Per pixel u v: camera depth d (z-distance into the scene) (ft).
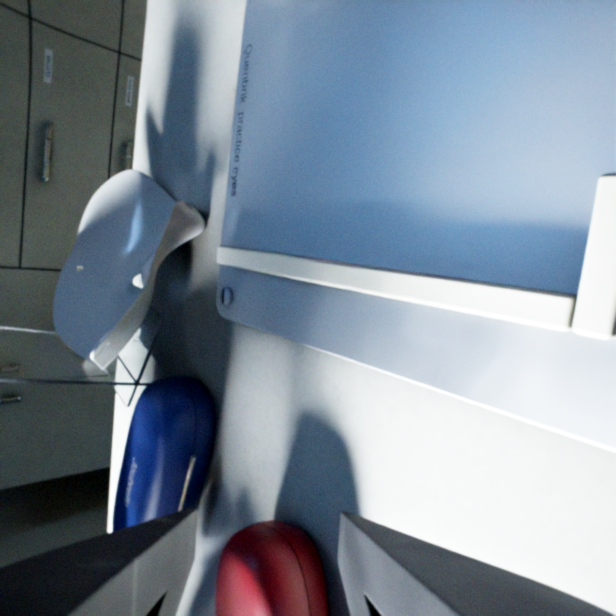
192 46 1.195
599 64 0.500
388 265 0.702
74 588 0.168
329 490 0.837
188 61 1.209
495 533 0.616
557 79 0.530
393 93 0.697
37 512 5.139
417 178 0.667
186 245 1.212
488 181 0.591
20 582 0.172
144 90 1.401
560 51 0.527
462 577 0.196
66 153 4.387
